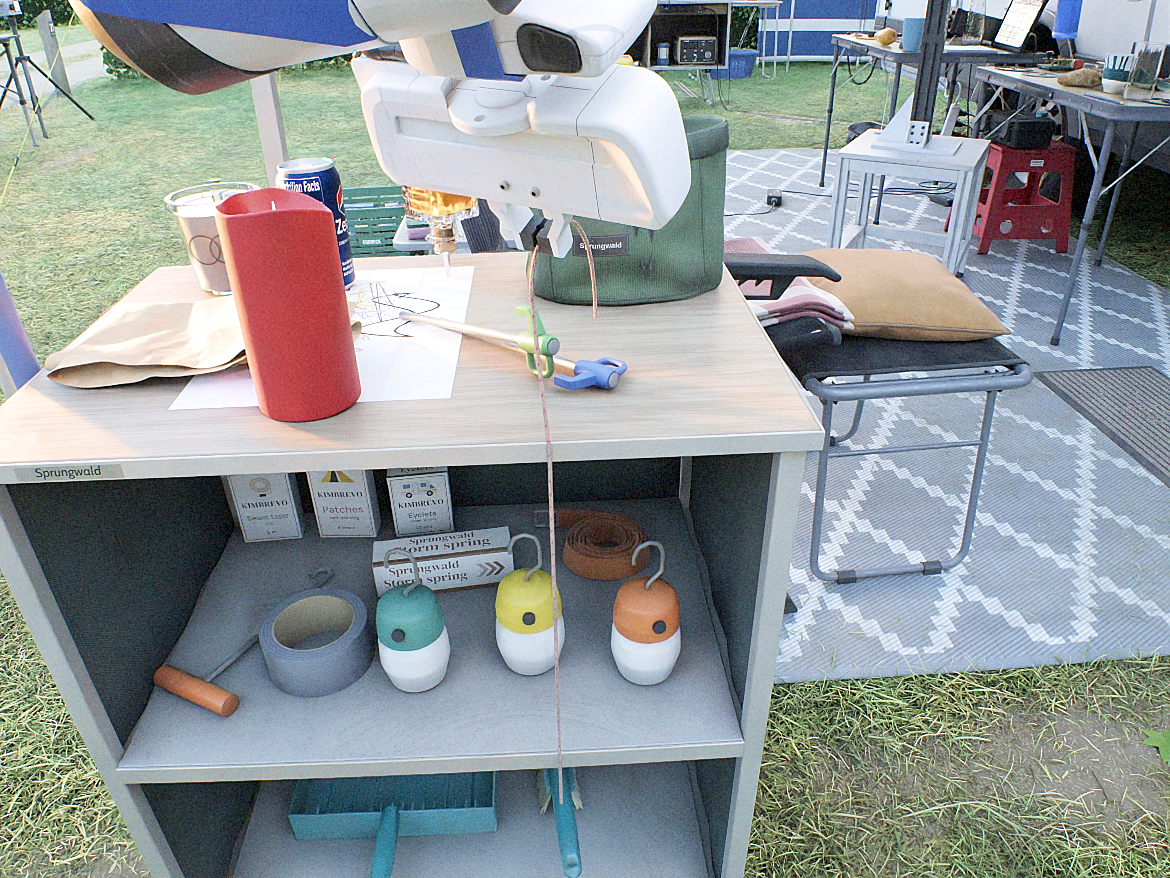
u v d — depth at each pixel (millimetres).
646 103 417
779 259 1130
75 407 617
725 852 843
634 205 451
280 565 957
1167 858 1034
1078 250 2290
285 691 789
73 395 635
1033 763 1188
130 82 8291
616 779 1060
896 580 1543
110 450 561
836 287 1458
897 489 1801
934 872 1050
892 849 1081
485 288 817
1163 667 1329
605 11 373
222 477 1009
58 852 1087
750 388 624
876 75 7670
